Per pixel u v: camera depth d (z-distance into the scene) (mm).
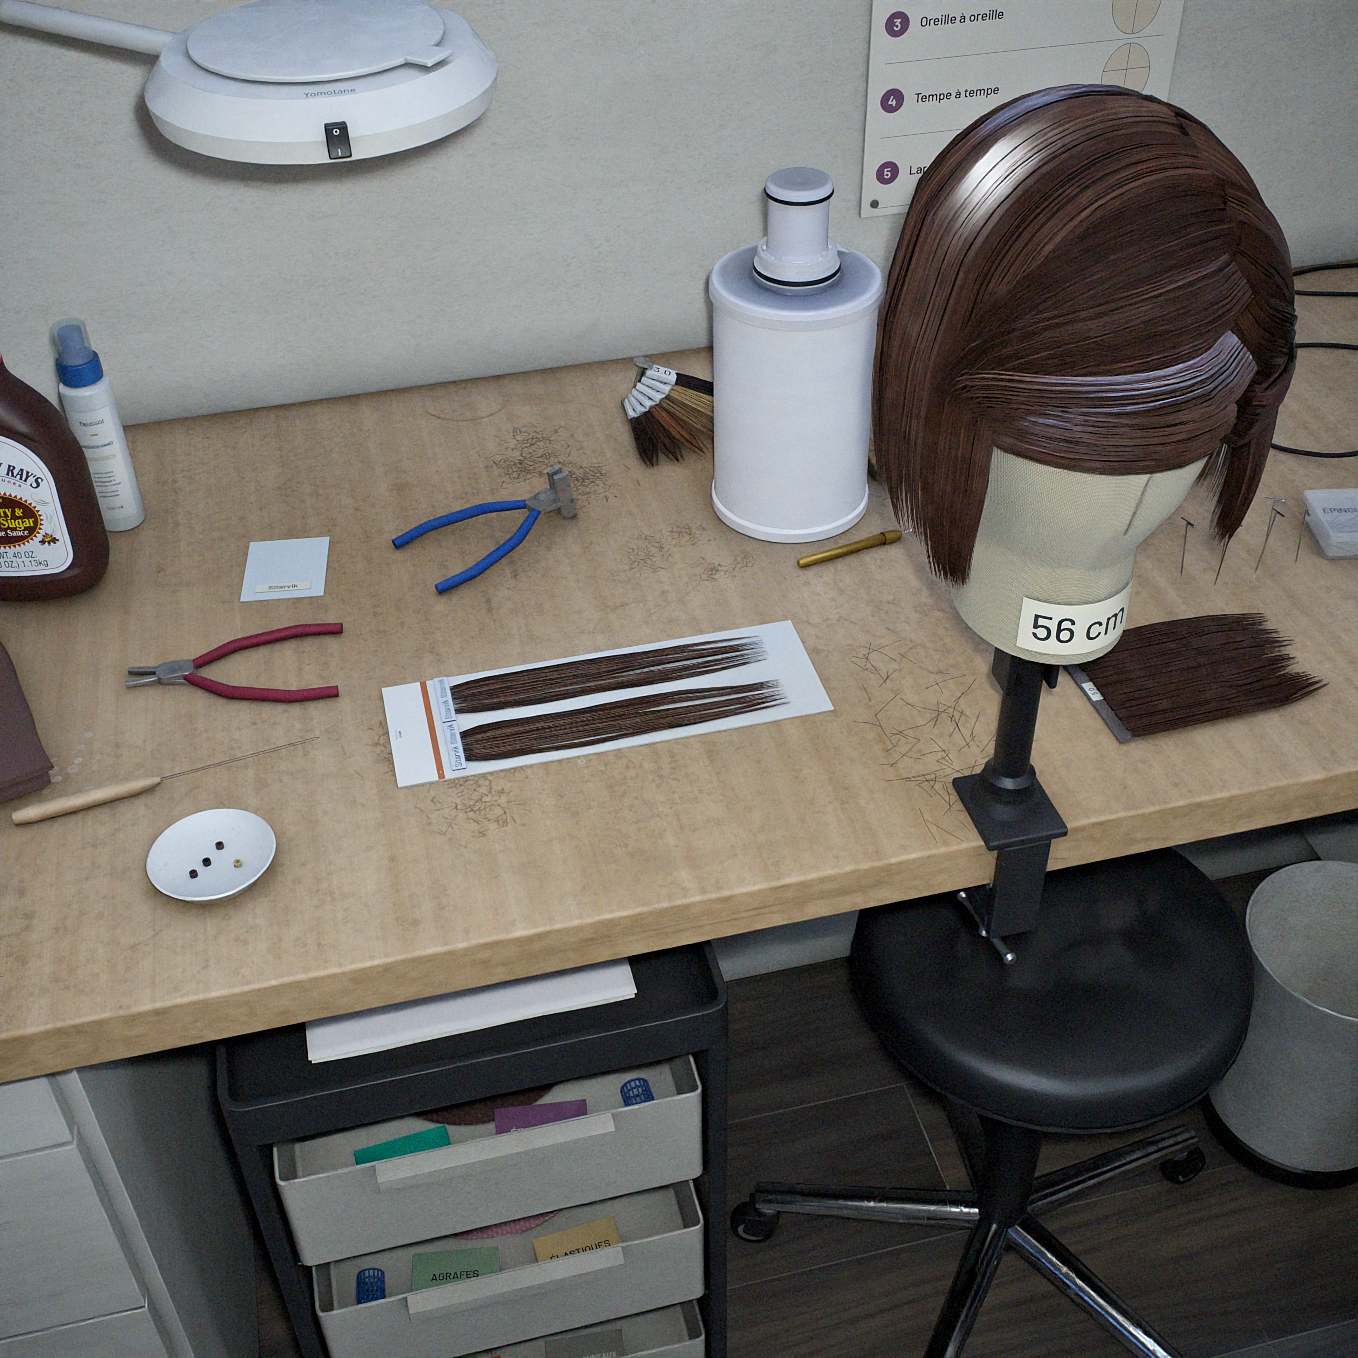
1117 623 868
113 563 1228
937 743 1060
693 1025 1164
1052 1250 1635
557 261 1390
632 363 1451
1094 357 708
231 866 979
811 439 1179
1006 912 1025
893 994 1354
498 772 1045
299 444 1355
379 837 1002
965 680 1109
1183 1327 1696
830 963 2078
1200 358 710
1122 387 705
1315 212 1549
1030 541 818
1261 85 1451
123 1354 1192
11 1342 1149
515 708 1091
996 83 1383
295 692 1096
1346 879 1800
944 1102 1806
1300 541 1173
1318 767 1038
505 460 1331
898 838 995
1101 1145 1866
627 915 953
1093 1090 1281
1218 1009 1332
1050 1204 1684
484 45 866
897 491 854
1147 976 1355
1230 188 713
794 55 1329
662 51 1300
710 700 1095
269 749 1057
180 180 1270
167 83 815
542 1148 1208
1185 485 785
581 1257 1339
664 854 987
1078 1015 1325
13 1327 1139
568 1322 1401
